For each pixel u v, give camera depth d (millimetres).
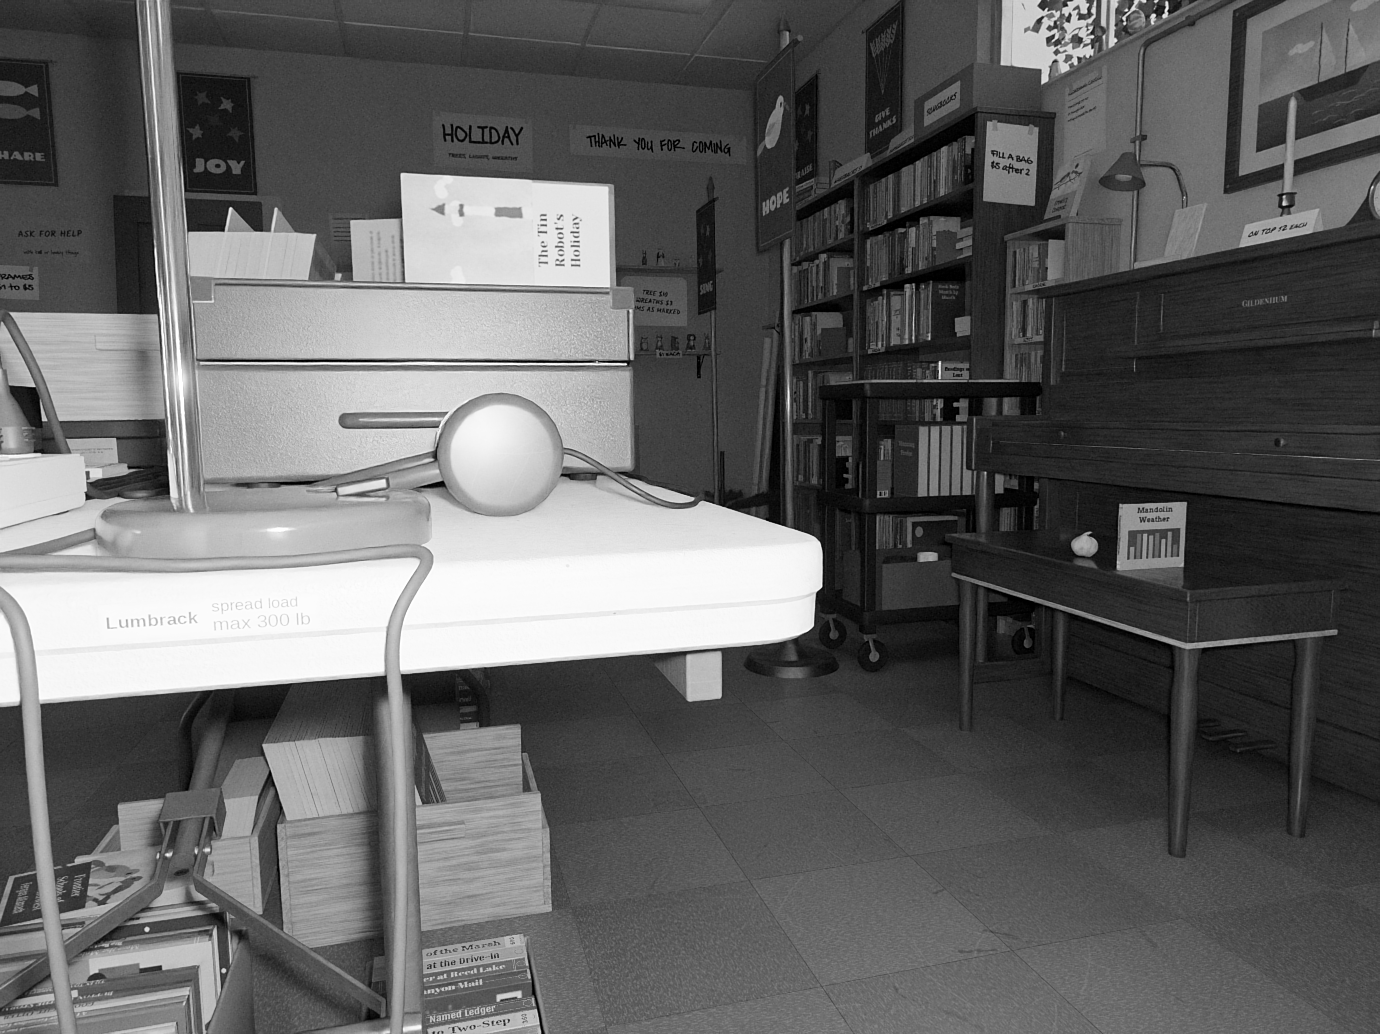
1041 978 1299
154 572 355
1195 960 1336
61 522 527
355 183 5166
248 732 1888
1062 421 2286
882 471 2938
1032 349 3195
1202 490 1857
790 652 2861
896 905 1494
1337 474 1579
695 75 5413
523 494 529
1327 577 1650
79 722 2436
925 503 2776
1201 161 2586
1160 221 2739
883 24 4266
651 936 1413
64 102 4763
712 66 5274
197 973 970
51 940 331
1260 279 2000
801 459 4739
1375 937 1389
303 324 705
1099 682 2561
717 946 1385
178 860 725
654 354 5618
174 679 347
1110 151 2925
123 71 4817
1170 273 2204
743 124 5713
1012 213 3164
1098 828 1757
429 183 809
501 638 377
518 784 1793
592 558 384
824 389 2964
